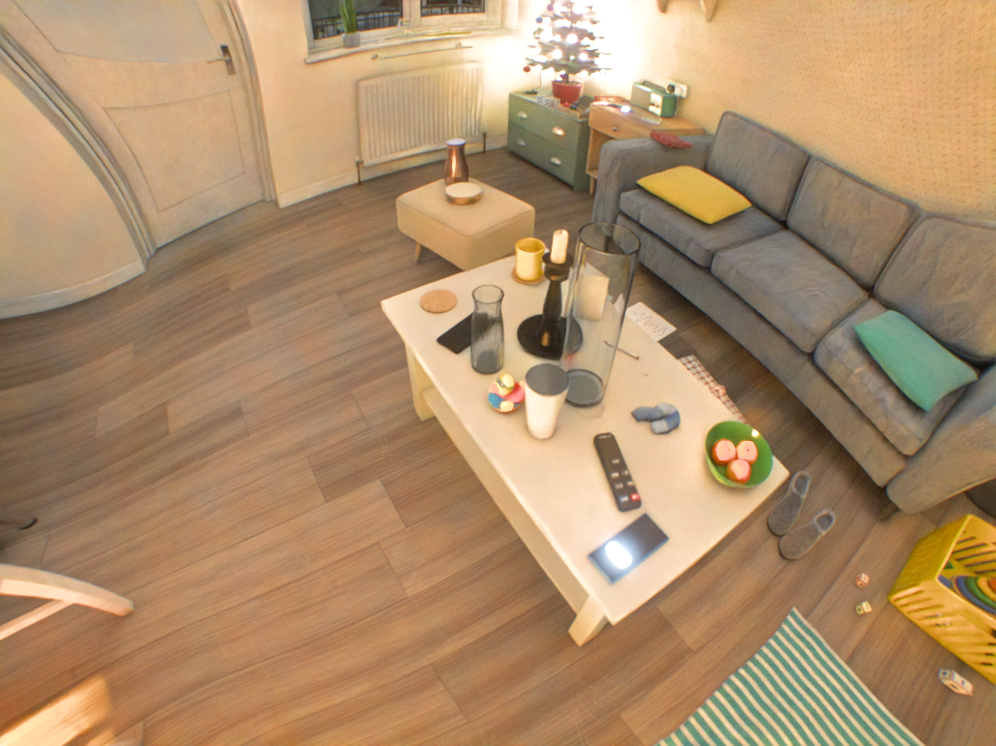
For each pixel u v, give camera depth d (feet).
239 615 3.756
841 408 4.556
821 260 5.530
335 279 7.056
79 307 6.832
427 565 4.297
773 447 5.239
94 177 6.039
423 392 5.035
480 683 3.586
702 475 3.259
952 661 3.508
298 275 7.144
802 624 3.745
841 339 4.454
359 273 7.152
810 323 4.622
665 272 6.390
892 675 3.401
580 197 8.994
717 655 3.680
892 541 4.298
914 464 3.782
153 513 4.327
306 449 5.064
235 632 3.633
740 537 4.491
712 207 5.573
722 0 5.719
